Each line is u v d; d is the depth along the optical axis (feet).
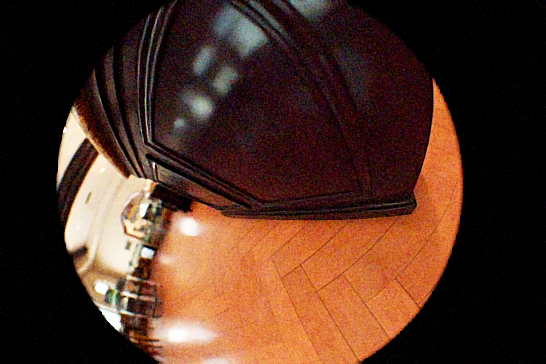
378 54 0.189
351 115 0.368
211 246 3.628
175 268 5.588
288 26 0.203
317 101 0.388
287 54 0.274
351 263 1.105
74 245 6.022
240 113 0.541
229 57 0.326
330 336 0.776
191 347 1.852
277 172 0.932
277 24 0.206
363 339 0.539
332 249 1.340
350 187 0.864
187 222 7.675
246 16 0.194
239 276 2.204
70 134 3.544
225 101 0.495
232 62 0.341
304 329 0.999
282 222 2.128
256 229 2.528
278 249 1.913
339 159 0.647
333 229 1.452
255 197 1.579
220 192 1.729
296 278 1.464
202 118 0.606
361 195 0.887
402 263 0.718
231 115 0.560
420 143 0.350
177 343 2.297
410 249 0.714
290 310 1.259
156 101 0.523
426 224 0.669
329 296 1.071
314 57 0.259
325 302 1.059
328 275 1.214
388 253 0.872
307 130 0.542
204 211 5.787
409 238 0.766
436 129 0.726
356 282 0.963
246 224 2.858
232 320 1.719
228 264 2.624
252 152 0.786
